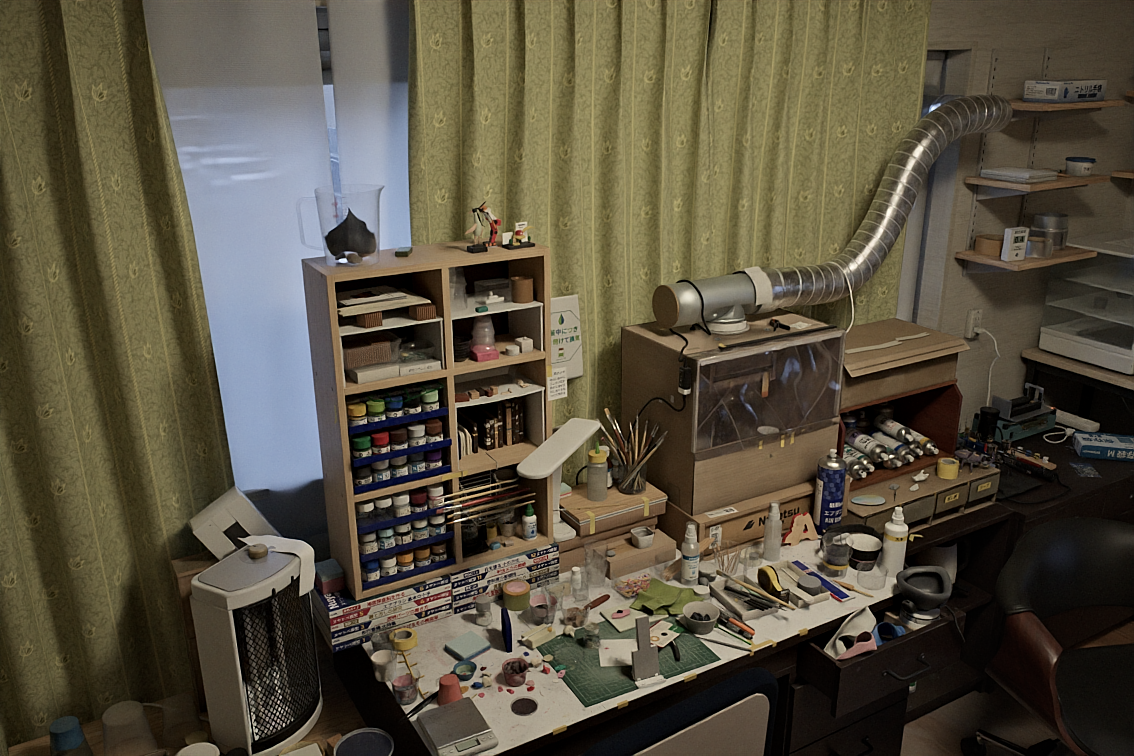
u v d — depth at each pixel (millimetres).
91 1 1652
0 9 1590
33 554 1884
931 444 2682
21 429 1808
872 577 2125
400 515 1891
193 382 1928
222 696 1774
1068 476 2838
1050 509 2664
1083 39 3118
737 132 2424
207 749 1762
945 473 2583
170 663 2069
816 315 2767
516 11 2035
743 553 2215
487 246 1879
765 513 2261
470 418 2061
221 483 1986
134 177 1779
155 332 1866
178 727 1911
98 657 1945
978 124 2533
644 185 2351
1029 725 2694
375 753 1700
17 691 1894
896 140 2729
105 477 1909
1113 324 3406
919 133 2463
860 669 1901
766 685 1681
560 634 1926
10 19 1602
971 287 3193
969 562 2777
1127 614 3090
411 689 1714
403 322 1780
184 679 2057
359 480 1826
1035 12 2965
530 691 1761
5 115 1626
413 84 1947
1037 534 2260
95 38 1672
